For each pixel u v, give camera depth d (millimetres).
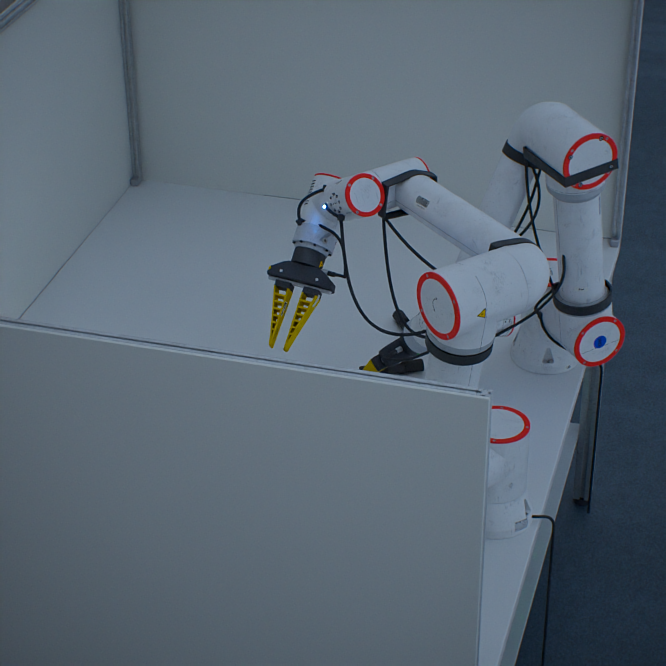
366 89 4058
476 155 4072
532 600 3820
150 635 2731
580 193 3212
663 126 6433
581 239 3287
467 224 2919
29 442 2579
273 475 2482
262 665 2698
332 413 2392
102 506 2609
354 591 2560
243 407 2430
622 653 3998
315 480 2465
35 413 2545
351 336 3726
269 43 4064
